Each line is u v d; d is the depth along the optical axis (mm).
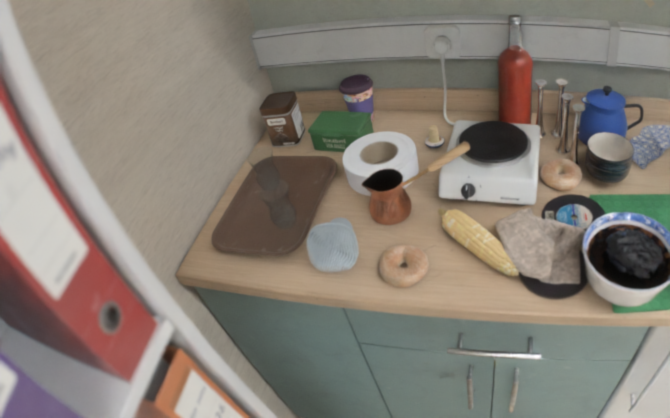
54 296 283
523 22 955
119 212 705
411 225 890
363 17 1049
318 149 1096
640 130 1038
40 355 390
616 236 703
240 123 1095
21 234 250
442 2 992
